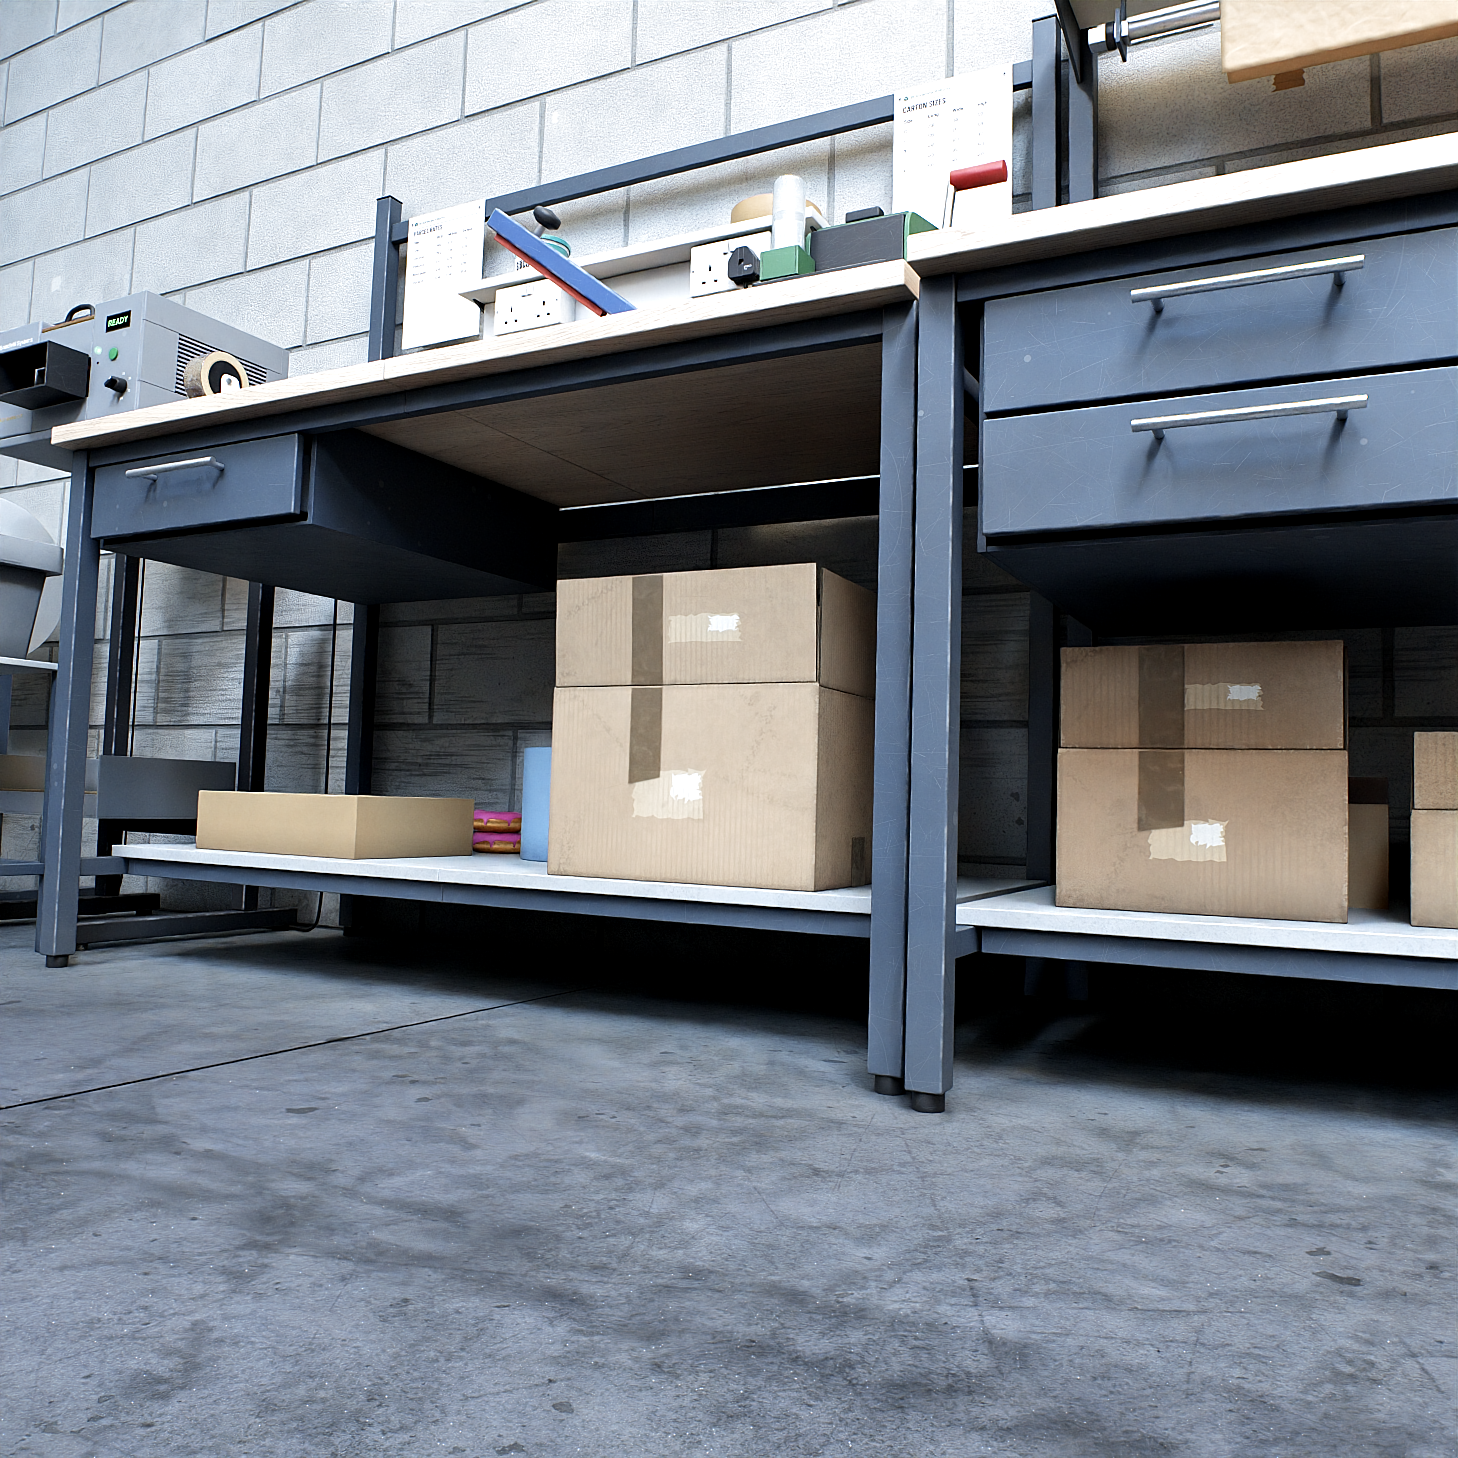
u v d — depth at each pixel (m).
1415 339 1.068
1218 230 1.156
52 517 3.288
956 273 1.279
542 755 2.029
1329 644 1.264
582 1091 1.277
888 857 1.314
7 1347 0.645
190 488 1.905
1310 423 1.105
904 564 1.330
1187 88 1.947
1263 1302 0.761
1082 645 1.894
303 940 2.474
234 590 2.918
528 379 1.602
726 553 2.286
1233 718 1.304
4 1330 0.665
